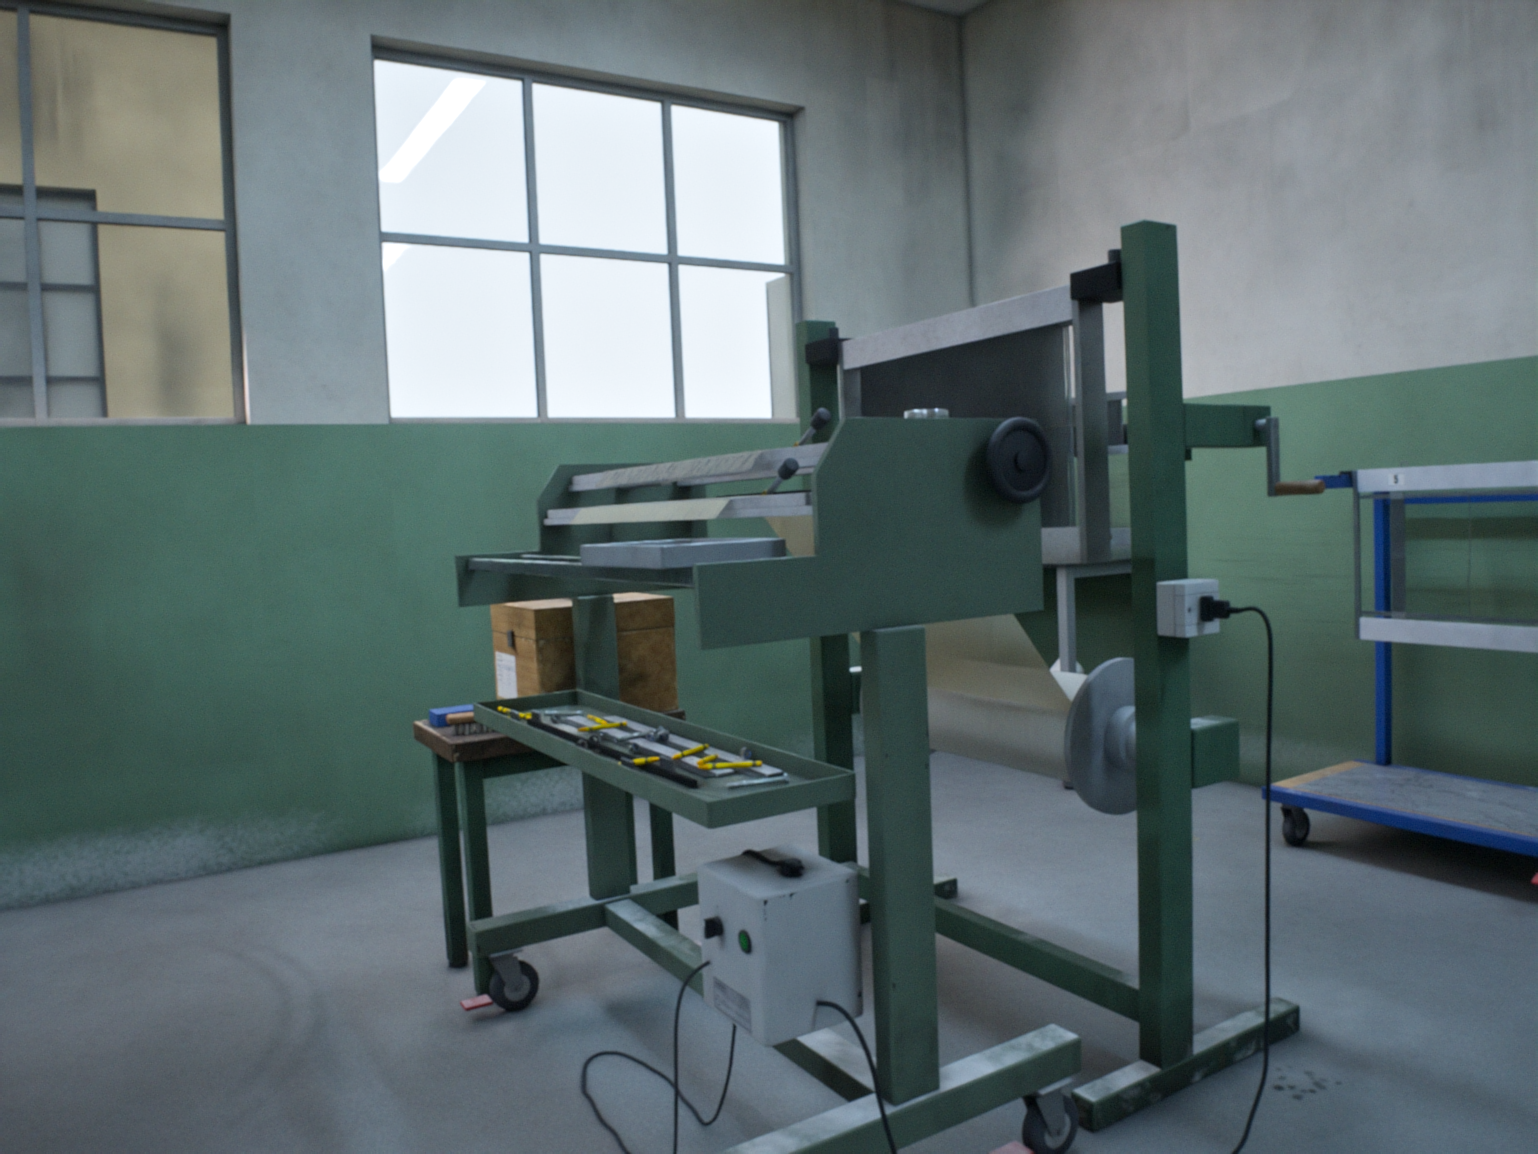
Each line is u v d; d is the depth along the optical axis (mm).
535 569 1819
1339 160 3247
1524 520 2883
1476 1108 1673
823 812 2570
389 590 3440
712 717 4051
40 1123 1810
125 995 2339
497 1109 1840
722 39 4000
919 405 2203
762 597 1342
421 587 3492
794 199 4279
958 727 2210
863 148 4339
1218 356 3662
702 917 1526
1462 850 2885
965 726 2191
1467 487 2761
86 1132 1782
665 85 3919
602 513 1937
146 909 2893
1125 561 3844
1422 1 2993
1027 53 4281
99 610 3023
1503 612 2945
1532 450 2854
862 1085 1525
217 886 3073
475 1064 2001
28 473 2923
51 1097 1898
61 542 2970
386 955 2536
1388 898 2583
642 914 2228
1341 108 3226
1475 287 2945
